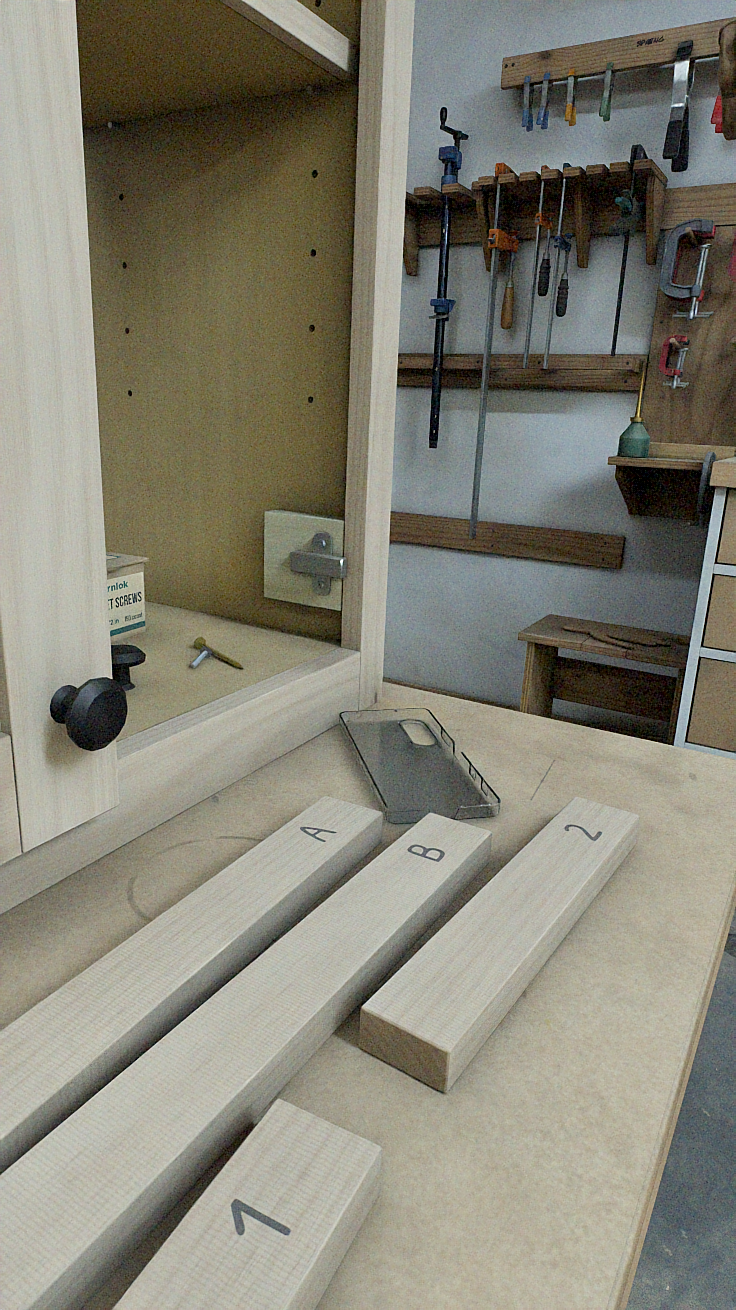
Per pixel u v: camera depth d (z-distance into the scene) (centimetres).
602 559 227.7
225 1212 22.7
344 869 42.4
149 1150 24.5
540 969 36.1
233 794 51.0
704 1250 99.1
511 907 37.2
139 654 53.0
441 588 257.3
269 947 36.8
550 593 239.8
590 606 234.7
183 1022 29.6
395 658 272.0
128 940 33.9
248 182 61.2
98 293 71.1
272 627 69.6
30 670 34.8
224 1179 23.7
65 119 31.5
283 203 60.2
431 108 224.3
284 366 63.4
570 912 38.2
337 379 61.4
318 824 43.9
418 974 32.6
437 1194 25.6
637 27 195.8
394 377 60.5
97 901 39.7
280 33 48.6
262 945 36.4
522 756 58.3
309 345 61.9
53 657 35.7
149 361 70.0
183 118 62.7
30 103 30.2
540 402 228.2
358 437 59.5
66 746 37.3
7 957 35.5
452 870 40.0
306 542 63.9
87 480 35.6
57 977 34.4
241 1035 29.1
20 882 39.0
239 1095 26.8
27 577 33.8
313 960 33.1
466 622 255.7
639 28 195.6
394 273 57.9
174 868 42.7
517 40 209.5
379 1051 30.6
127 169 66.5
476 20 213.3
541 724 64.4
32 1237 21.8
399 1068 30.2
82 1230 22.1
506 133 216.1
